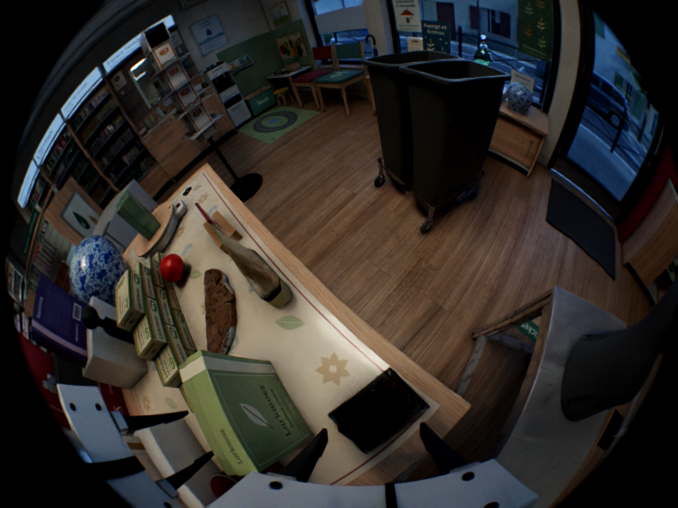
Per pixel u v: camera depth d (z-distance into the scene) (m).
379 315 1.031
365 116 2.122
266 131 2.430
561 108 0.817
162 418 0.097
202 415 0.122
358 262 1.211
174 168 2.241
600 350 0.152
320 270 1.231
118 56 0.707
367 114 2.143
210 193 0.546
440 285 1.043
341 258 1.246
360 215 1.385
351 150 1.794
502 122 1.157
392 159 1.183
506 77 0.537
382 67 0.693
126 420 0.058
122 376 0.221
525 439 0.180
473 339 0.856
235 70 2.308
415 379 0.231
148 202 0.906
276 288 0.295
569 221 0.996
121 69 0.941
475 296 0.965
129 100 1.370
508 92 0.956
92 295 0.239
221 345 0.287
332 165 1.724
